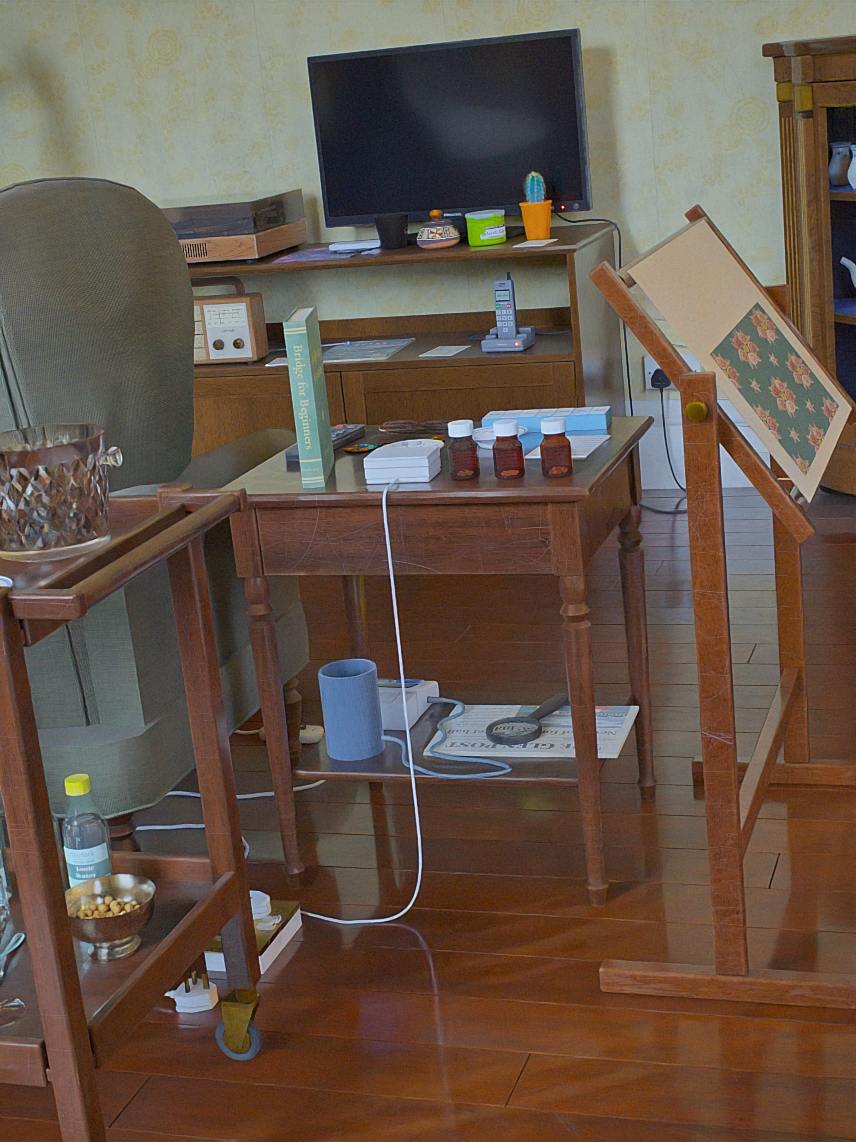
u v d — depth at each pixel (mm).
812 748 3032
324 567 2527
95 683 2554
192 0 4896
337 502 2463
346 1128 2084
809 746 2889
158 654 2590
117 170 5110
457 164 4595
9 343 2332
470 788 3012
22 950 2070
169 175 5065
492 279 4866
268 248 4634
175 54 4956
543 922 2526
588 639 2443
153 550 1812
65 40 5043
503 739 2660
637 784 2886
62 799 2528
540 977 2377
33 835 1730
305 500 2475
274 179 4974
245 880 2182
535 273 4825
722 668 2147
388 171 4670
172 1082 2217
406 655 3720
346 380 4562
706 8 4495
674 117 4596
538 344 4538
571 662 2450
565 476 2418
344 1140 2061
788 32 4452
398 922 2570
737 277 2564
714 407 2060
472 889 2648
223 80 4935
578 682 2455
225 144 4988
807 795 2850
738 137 4562
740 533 4362
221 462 2747
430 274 4916
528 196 4443
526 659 3620
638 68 4588
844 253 4524
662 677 3440
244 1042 2235
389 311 4983
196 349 4716
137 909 1996
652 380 4751
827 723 3133
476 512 2433
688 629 3701
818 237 4298
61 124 5121
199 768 2127
